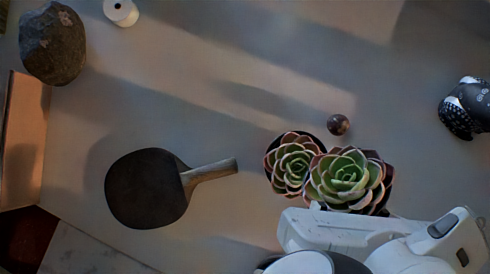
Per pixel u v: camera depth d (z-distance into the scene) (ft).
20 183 2.985
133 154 3.242
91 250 3.393
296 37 3.259
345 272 1.117
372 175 2.029
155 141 3.281
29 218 6.099
